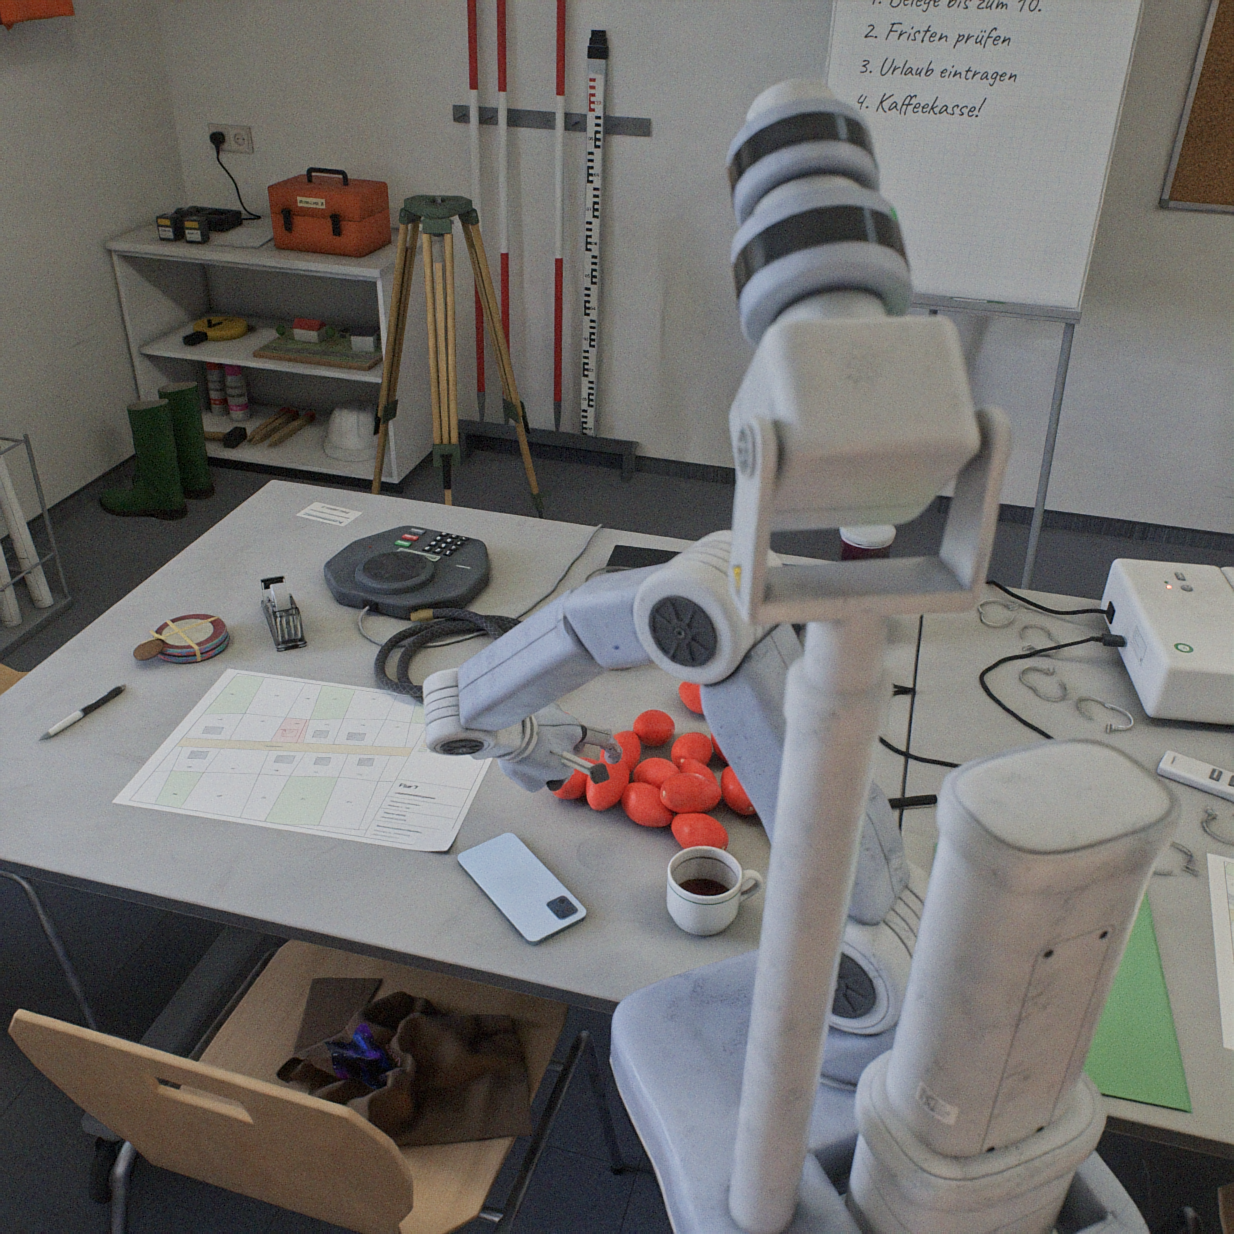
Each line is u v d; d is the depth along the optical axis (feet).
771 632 3.035
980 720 5.303
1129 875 2.354
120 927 7.345
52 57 10.877
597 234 11.953
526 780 4.174
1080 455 11.987
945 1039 2.556
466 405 13.520
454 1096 4.646
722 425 12.831
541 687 3.445
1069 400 11.743
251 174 12.792
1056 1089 2.696
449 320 10.005
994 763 2.452
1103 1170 3.083
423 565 6.082
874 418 1.836
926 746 5.129
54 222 11.231
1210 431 11.541
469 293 12.826
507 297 12.480
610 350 12.733
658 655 3.034
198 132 12.709
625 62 11.242
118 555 11.387
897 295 2.031
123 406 12.641
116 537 11.698
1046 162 9.334
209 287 13.575
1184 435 11.624
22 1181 5.898
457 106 11.819
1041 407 11.848
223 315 13.574
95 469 12.363
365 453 12.863
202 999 6.253
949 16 9.137
